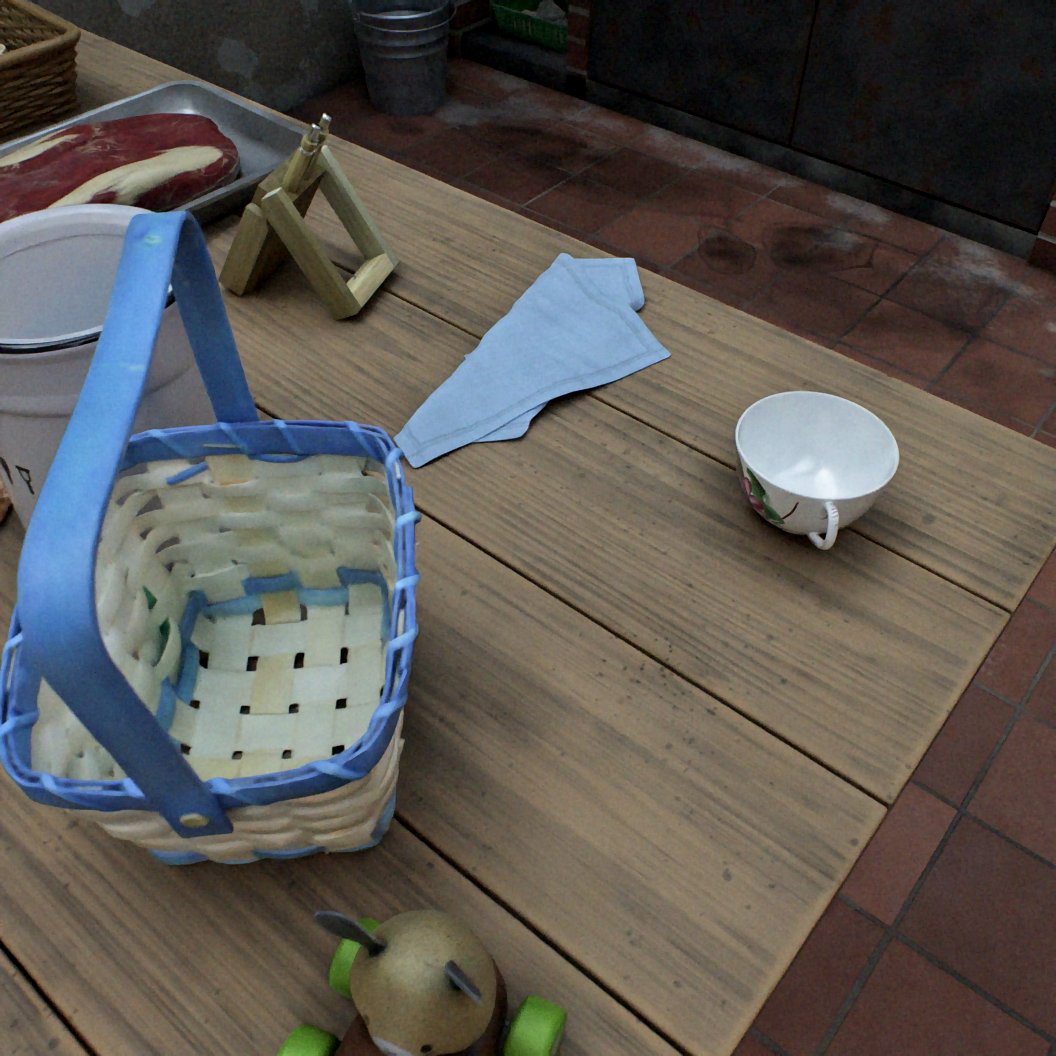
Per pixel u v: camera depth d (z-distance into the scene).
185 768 0.320
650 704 0.506
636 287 0.755
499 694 0.509
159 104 0.931
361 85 2.760
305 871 0.444
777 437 0.606
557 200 2.334
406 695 0.378
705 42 2.371
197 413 0.512
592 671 0.519
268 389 0.674
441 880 0.442
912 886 1.215
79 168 0.800
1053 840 1.256
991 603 0.555
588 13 2.535
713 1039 0.398
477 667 0.520
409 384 0.678
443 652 0.527
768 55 2.288
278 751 0.484
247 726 0.492
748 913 0.433
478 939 0.353
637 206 2.318
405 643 0.380
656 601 0.551
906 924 1.183
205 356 0.437
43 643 0.260
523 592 0.555
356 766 0.355
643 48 2.487
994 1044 1.091
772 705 0.506
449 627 0.538
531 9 2.947
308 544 0.507
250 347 0.705
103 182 0.774
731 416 0.658
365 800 0.384
